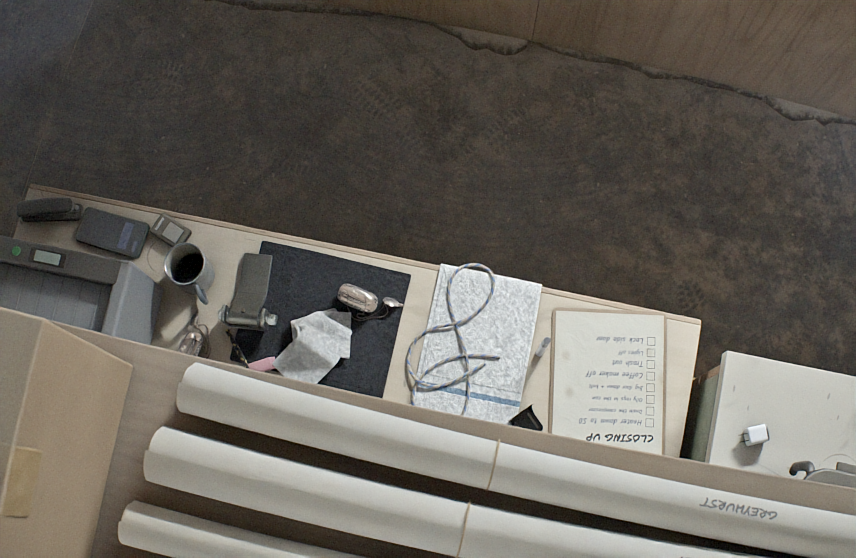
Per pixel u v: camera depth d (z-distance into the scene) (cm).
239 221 269.2
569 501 71.6
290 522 74.7
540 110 276.5
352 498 70.8
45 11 287.4
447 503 71.4
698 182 270.9
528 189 270.7
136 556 73.9
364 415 73.3
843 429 164.6
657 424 179.8
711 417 169.4
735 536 70.7
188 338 179.7
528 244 266.8
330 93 278.3
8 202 271.5
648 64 278.1
